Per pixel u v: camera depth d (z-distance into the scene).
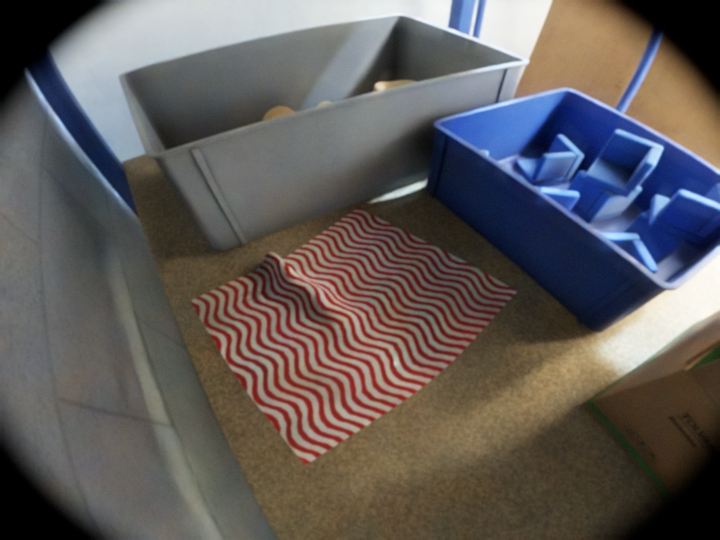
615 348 0.407
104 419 0.282
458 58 0.580
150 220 0.558
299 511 0.314
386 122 0.456
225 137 0.361
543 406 0.370
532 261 0.450
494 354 0.409
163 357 0.511
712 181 0.423
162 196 0.594
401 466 0.338
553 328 0.427
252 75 0.602
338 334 0.423
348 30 0.610
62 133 0.575
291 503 0.318
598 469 0.326
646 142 0.439
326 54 0.632
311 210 0.528
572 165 0.547
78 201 0.508
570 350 0.408
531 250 0.441
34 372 0.230
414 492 0.323
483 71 0.450
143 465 0.293
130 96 0.435
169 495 0.298
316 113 0.395
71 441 0.224
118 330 0.416
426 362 0.403
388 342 0.420
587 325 0.419
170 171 0.367
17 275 0.270
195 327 0.438
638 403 0.290
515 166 0.617
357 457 0.344
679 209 0.390
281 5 0.643
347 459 0.343
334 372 0.398
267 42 0.563
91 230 0.504
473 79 0.461
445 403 0.376
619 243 0.428
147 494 0.268
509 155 0.625
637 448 0.312
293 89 0.663
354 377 0.394
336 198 0.533
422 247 0.509
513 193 0.416
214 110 0.623
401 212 0.555
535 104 0.535
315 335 0.427
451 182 0.510
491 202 0.459
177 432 0.403
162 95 0.554
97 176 0.682
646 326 0.423
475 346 0.415
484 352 0.410
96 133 0.567
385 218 0.548
